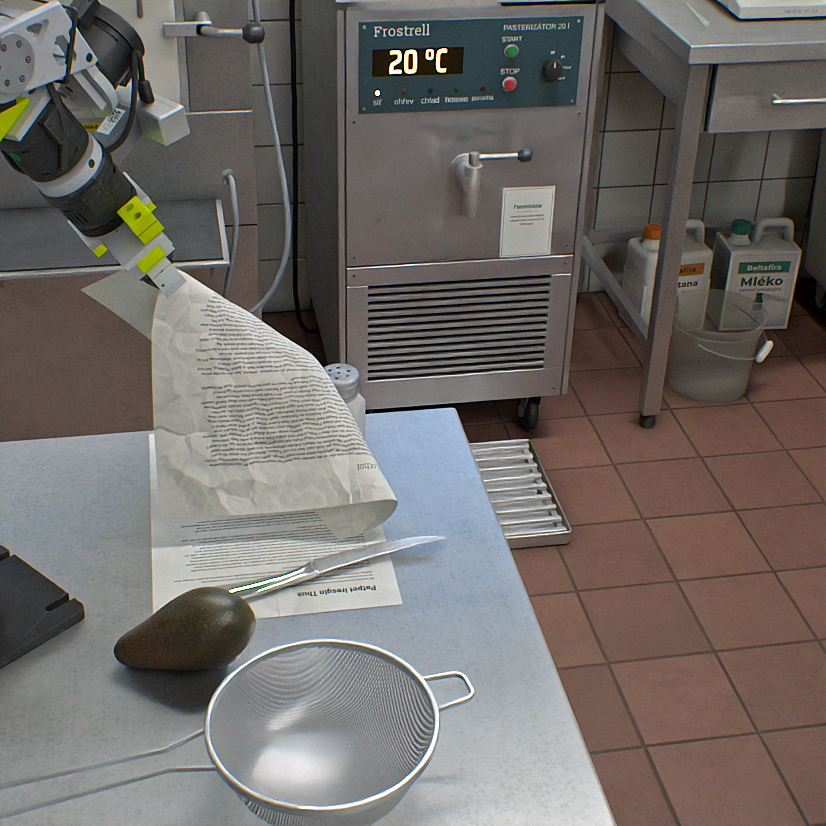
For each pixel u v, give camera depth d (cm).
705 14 270.2
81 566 116.5
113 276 116.8
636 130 336.0
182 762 97.6
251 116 234.9
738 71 259.2
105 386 257.9
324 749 98.3
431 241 262.9
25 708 101.9
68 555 117.8
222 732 94.2
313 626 110.6
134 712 101.8
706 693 230.0
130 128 103.6
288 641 108.9
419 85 245.3
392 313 270.0
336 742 98.8
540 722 101.8
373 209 257.1
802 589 254.4
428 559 118.5
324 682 100.0
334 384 125.1
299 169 325.4
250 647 108.2
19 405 256.8
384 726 101.2
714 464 289.9
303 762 97.4
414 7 237.8
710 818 206.8
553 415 305.4
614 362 326.8
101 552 118.2
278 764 96.9
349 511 123.4
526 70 247.5
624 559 261.0
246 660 97.1
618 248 352.9
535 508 269.7
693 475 286.1
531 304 274.7
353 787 95.7
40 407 257.8
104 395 258.9
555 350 281.6
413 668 96.7
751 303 338.0
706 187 348.2
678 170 268.3
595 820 93.9
